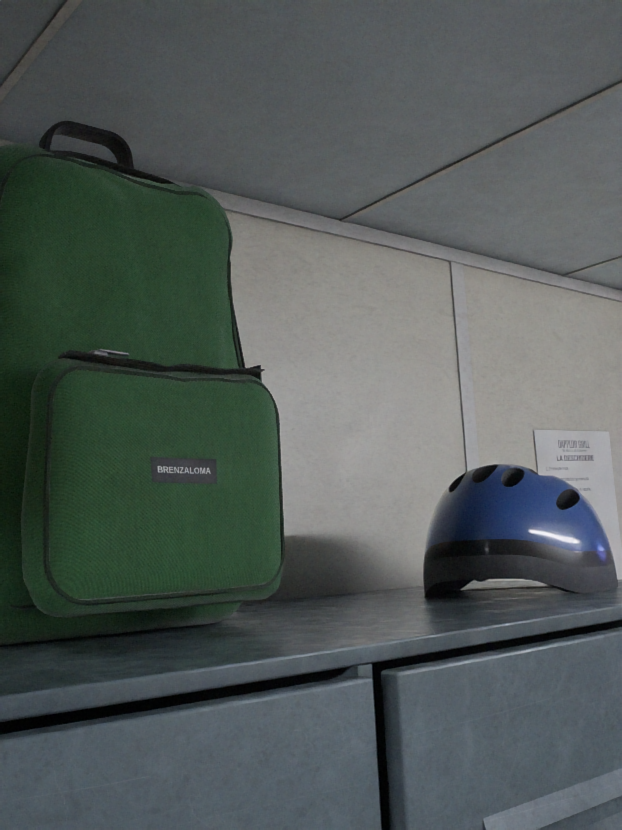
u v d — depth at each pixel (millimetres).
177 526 601
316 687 479
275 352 1103
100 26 729
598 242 1348
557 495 893
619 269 1493
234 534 634
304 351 1133
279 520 672
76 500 564
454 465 1276
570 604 737
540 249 1368
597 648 639
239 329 1074
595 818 610
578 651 625
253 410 661
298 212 1154
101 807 394
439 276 1318
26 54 758
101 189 696
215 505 625
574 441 1465
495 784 553
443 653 877
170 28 738
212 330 739
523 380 1406
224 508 630
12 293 635
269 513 660
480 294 1371
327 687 483
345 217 1189
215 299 748
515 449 1368
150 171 1015
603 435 1518
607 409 1543
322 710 478
